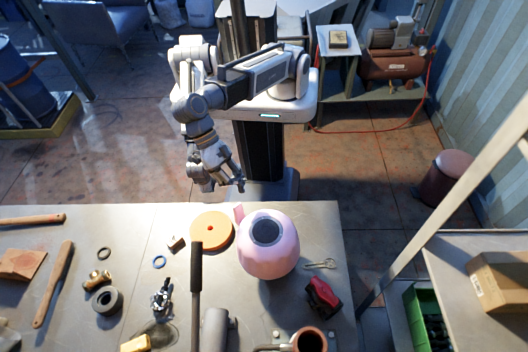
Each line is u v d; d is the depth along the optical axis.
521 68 1.589
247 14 1.111
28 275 0.959
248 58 0.836
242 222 0.821
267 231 0.784
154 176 2.360
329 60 3.187
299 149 2.447
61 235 1.052
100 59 3.525
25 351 0.830
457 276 0.598
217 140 0.725
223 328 0.778
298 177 2.018
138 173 2.389
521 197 1.607
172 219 1.066
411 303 0.822
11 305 0.911
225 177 0.741
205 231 1.003
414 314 0.803
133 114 2.854
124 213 1.094
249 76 0.820
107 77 3.278
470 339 0.530
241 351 0.799
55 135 2.680
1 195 2.333
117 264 0.973
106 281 0.940
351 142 2.462
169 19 3.789
